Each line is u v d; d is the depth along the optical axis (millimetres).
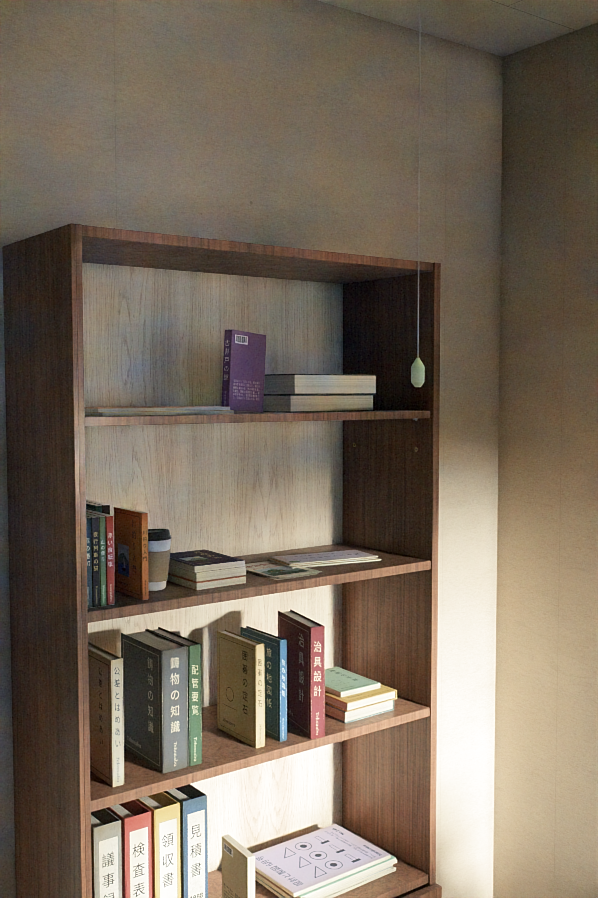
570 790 2463
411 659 2099
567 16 2270
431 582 2040
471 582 2576
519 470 2556
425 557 2051
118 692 1646
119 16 1889
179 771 1717
